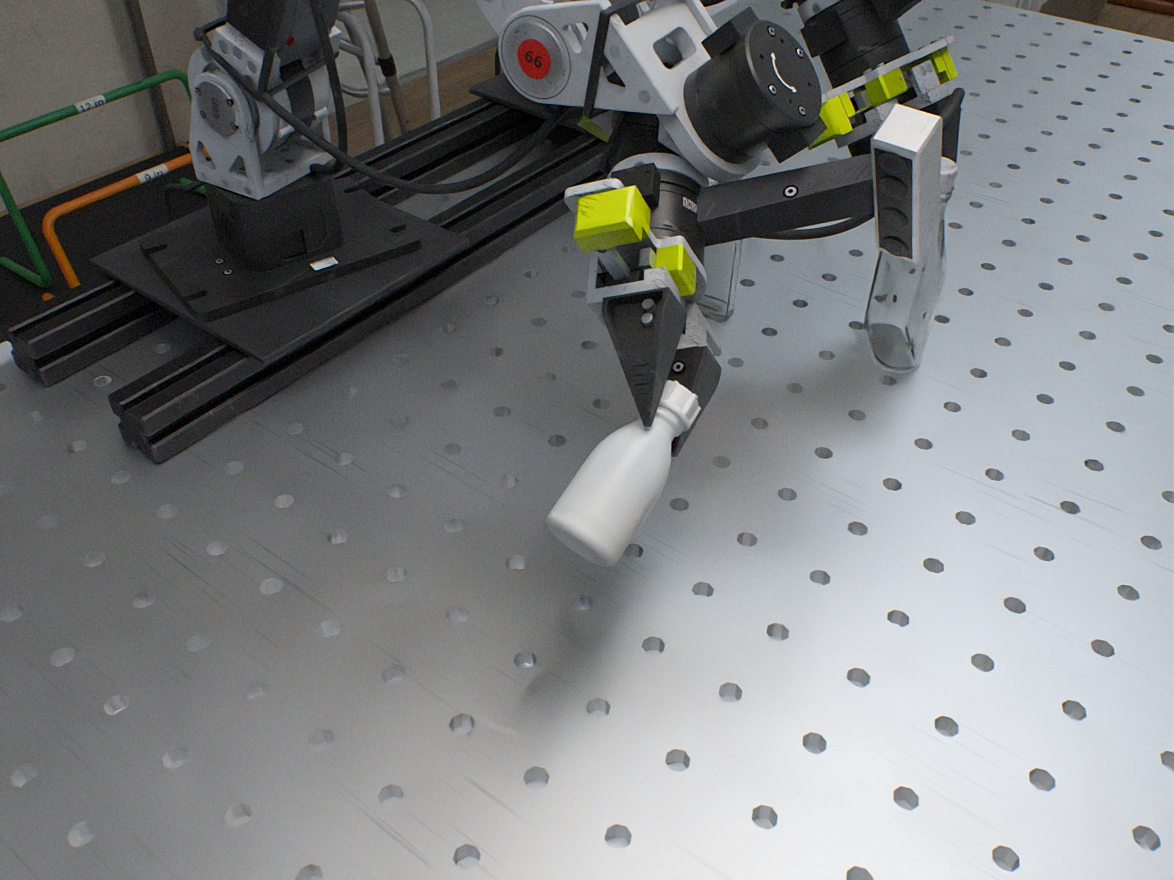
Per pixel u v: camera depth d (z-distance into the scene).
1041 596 0.598
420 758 0.511
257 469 0.670
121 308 0.753
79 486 0.655
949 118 0.511
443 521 0.637
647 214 0.472
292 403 0.723
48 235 1.796
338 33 0.685
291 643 0.563
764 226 0.536
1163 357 0.782
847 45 0.662
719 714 0.533
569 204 0.477
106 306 0.743
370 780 0.501
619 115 0.562
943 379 0.756
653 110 0.508
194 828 0.481
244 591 0.591
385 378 0.746
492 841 0.478
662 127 0.525
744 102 0.495
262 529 0.629
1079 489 0.668
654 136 0.543
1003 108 1.137
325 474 0.667
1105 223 0.941
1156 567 0.617
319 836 0.479
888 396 0.739
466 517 0.640
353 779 0.501
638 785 0.501
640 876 0.467
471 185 0.613
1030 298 0.842
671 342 0.486
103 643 0.561
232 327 0.712
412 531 0.630
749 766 0.510
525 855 0.473
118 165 2.466
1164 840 0.484
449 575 0.603
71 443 0.688
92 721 0.524
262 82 0.639
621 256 0.513
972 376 0.759
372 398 0.728
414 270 0.773
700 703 0.538
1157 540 0.635
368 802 0.492
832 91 0.642
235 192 0.724
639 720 0.530
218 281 0.740
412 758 0.511
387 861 0.470
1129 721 0.534
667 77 0.515
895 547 0.626
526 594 0.593
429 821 0.485
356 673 0.549
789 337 0.794
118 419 0.706
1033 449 0.697
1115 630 0.579
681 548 0.622
